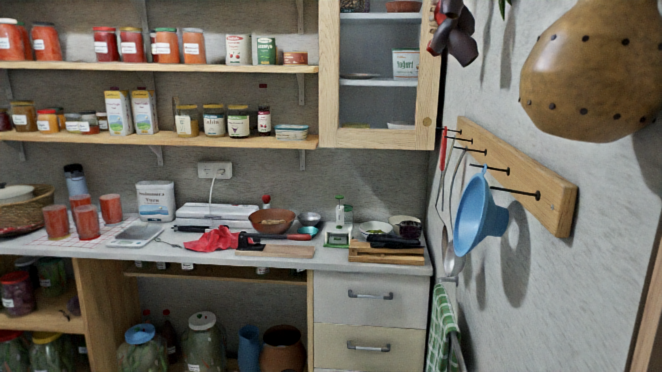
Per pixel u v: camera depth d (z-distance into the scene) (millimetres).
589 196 505
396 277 1637
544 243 628
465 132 1096
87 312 1847
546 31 380
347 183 2011
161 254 1695
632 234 421
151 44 1793
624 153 439
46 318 1951
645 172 405
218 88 1946
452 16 819
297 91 1915
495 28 931
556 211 545
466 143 1080
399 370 1752
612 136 367
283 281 2024
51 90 2028
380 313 1687
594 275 488
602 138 370
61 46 1965
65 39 1954
